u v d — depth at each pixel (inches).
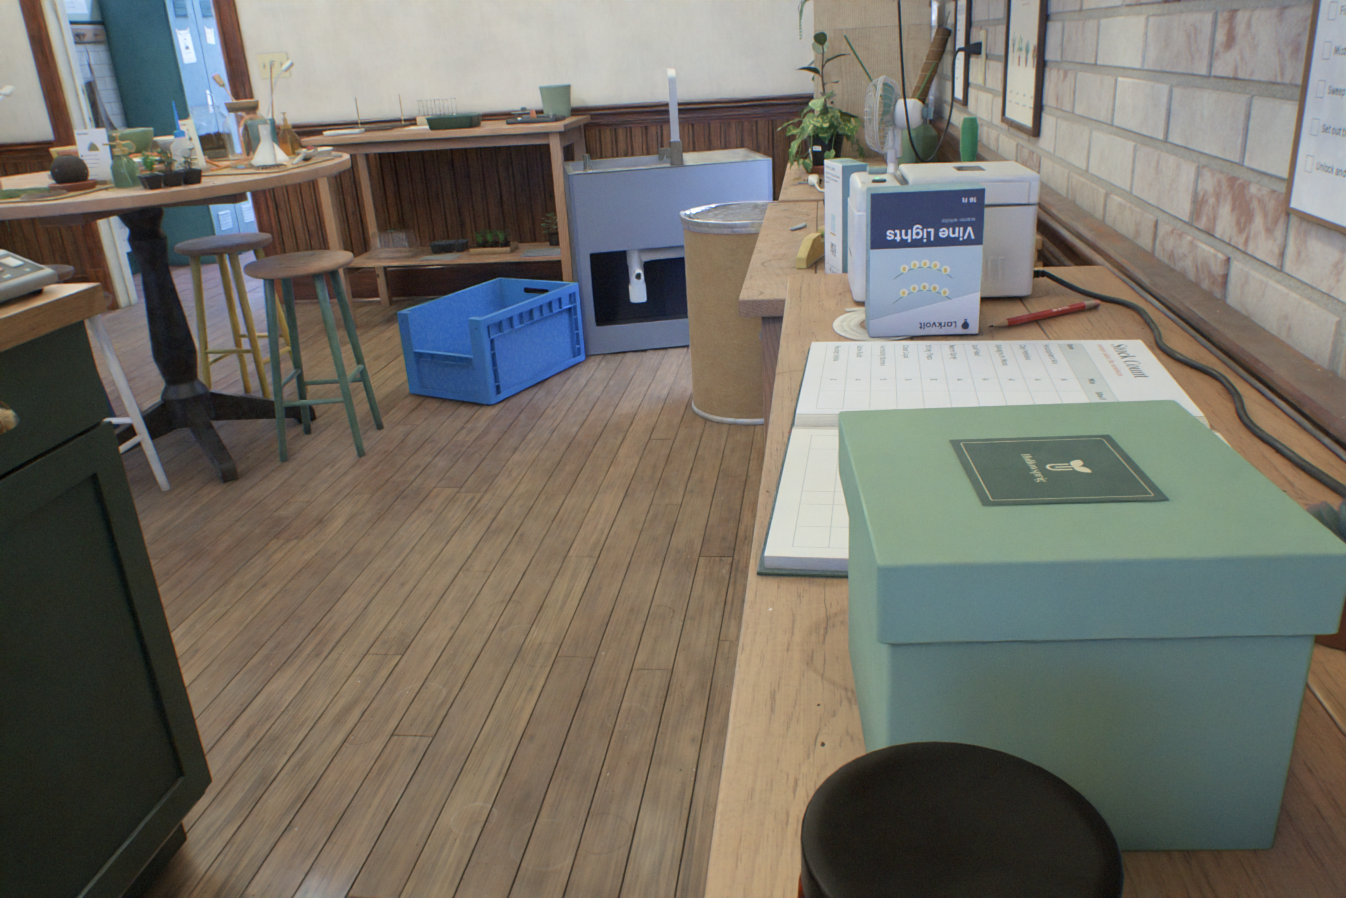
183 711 61.48
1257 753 12.85
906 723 13.01
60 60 205.41
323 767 72.29
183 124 115.11
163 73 252.89
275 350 125.11
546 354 155.14
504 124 182.17
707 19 186.34
